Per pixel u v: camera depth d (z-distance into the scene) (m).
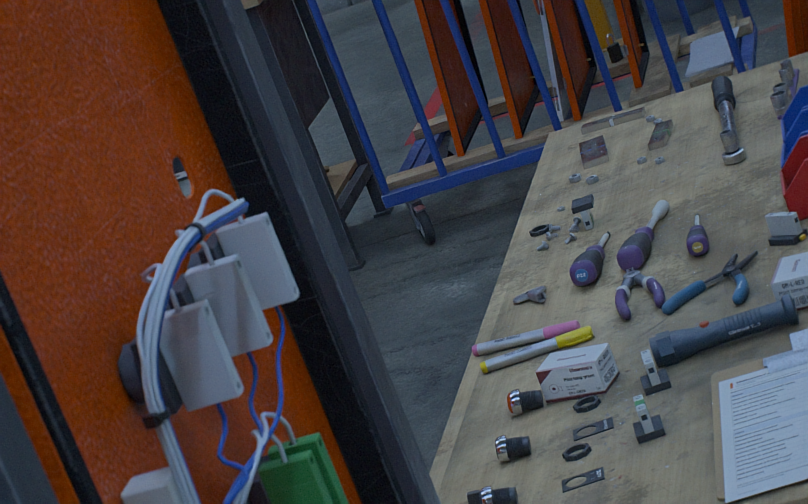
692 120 3.356
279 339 1.089
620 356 2.522
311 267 1.197
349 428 1.217
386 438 1.256
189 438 1.024
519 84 6.760
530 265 2.970
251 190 1.179
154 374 0.920
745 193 2.920
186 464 1.012
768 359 2.314
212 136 1.173
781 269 2.476
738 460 2.127
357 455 1.222
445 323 5.850
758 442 2.148
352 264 6.655
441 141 7.093
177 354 0.968
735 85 3.456
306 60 6.906
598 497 2.177
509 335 2.732
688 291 2.607
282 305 1.199
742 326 2.412
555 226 3.076
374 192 7.121
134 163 1.058
